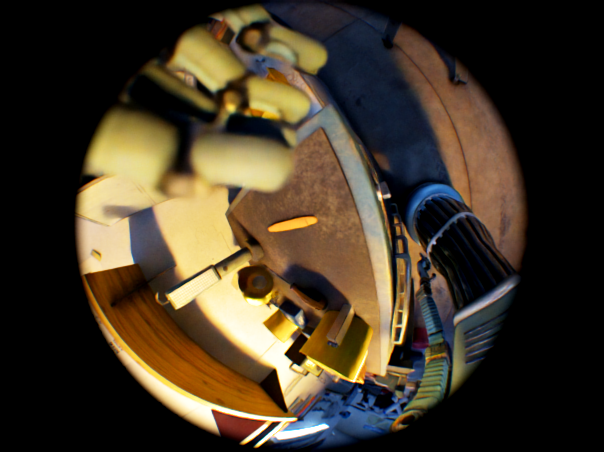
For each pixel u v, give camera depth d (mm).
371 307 162
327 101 349
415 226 572
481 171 270
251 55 235
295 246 219
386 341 172
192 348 206
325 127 111
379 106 589
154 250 254
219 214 483
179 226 346
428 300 304
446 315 655
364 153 165
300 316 326
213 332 327
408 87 374
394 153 697
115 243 127
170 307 243
